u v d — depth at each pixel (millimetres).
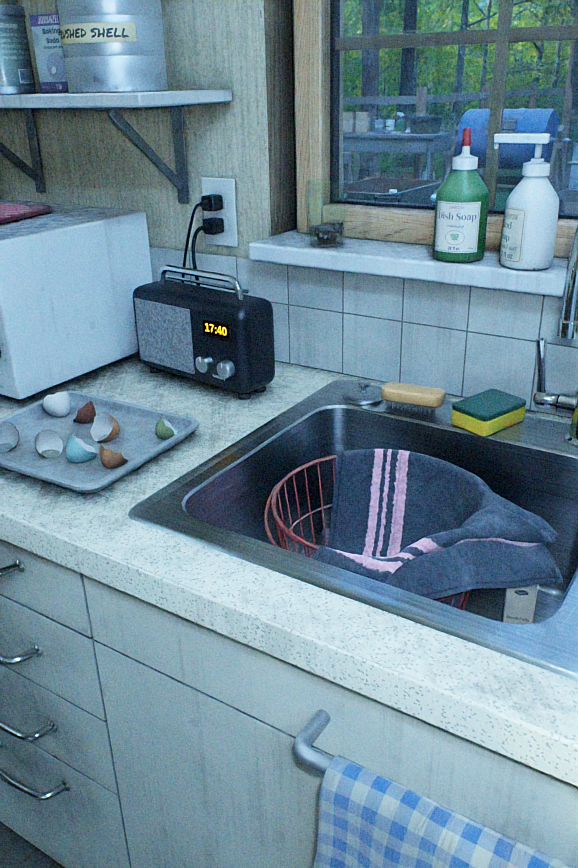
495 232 1115
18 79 1302
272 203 1277
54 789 1158
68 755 1129
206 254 1366
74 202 1508
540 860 588
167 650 885
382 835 651
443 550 835
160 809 1036
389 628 694
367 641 678
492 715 600
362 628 695
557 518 1039
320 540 1212
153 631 886
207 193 1317
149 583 786
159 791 1019
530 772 653
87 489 913
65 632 998
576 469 1003
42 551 878
